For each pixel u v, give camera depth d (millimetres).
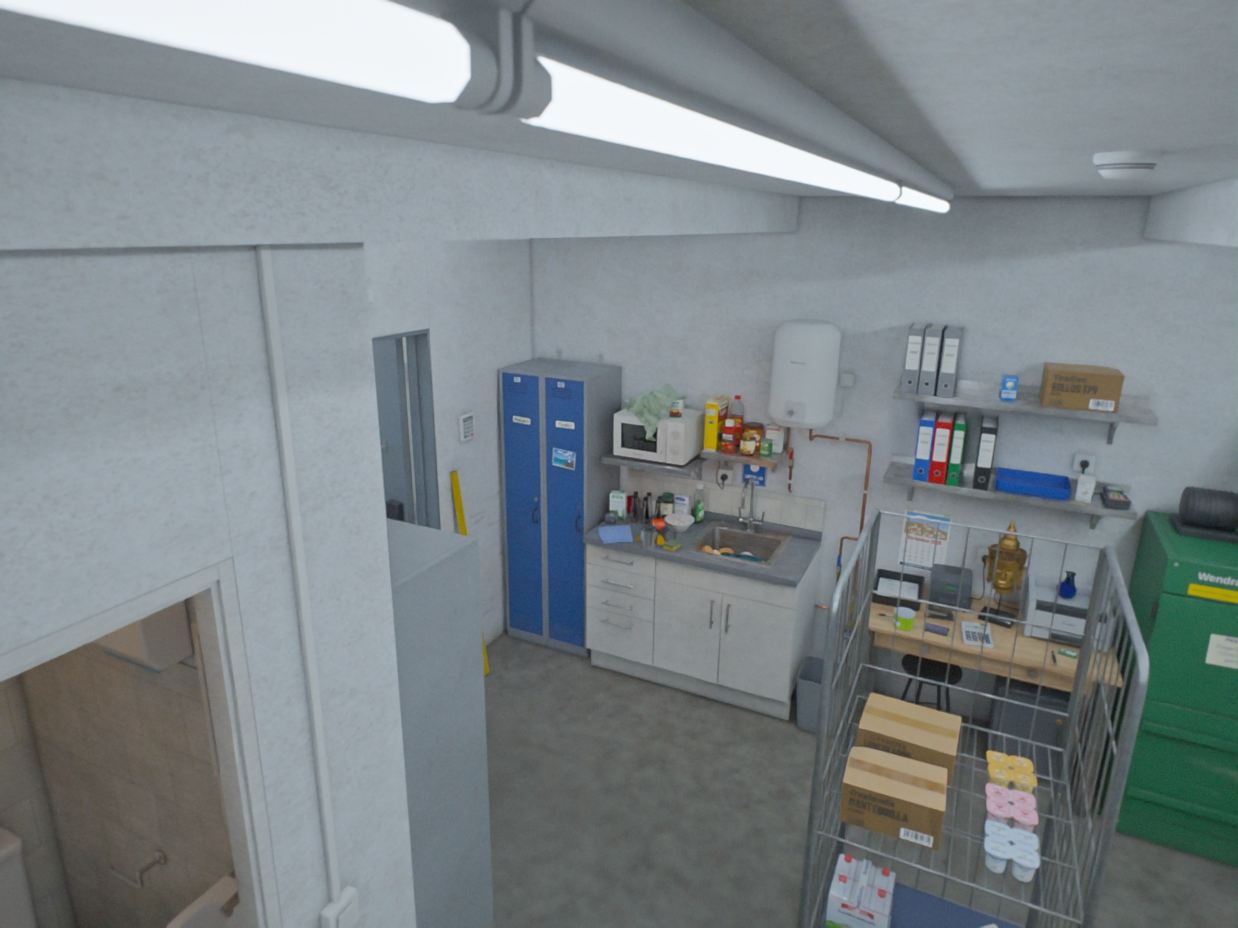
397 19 298
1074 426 3771
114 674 2234
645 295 4567
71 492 1121
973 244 3763
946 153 1521
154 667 1951
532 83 377
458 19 357
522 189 1762
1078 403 3499
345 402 1574
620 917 3071
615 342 4729
